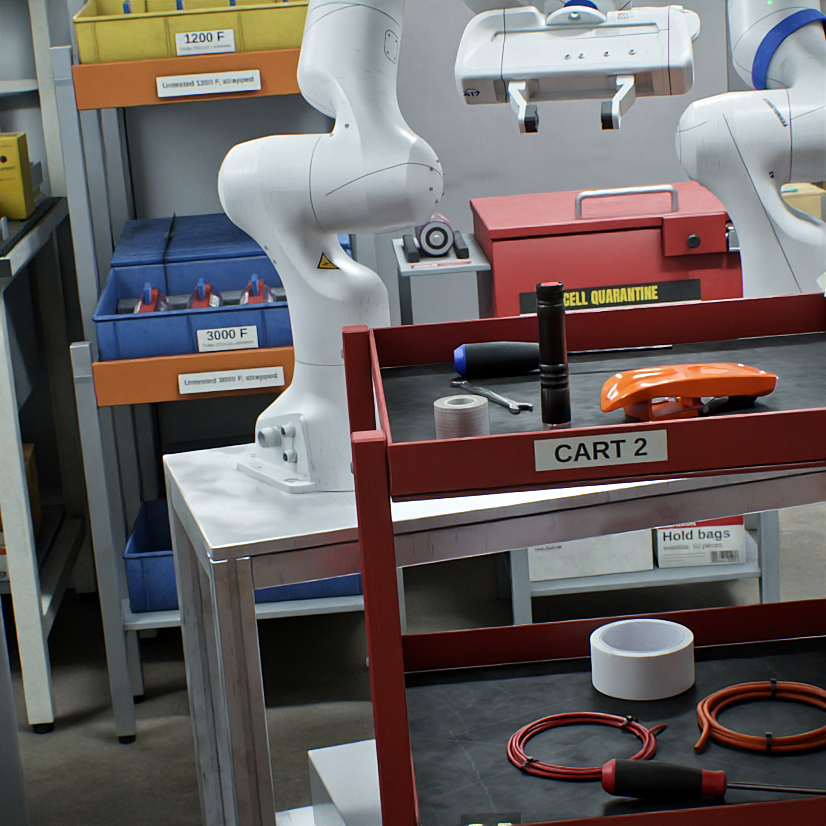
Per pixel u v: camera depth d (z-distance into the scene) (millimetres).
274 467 2153
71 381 3592
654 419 1549
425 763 1693
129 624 2970
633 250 3051
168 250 3158
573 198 3296
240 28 2911
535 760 1665
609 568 3238
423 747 1726
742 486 2055
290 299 2068
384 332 1818
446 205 3635
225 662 1944
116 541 3097
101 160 3216
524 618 3197
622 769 1579
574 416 1593
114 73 2911
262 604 3012
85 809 2790
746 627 1914
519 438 1398
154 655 3385
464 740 1735
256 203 2035
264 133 3581
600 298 3067
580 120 3609
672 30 1565
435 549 1979
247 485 2124
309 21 2087
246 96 2935
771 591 3210
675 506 2039
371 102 2024
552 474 1407
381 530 1413
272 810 1995
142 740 3021
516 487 1409
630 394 1535
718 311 1831
